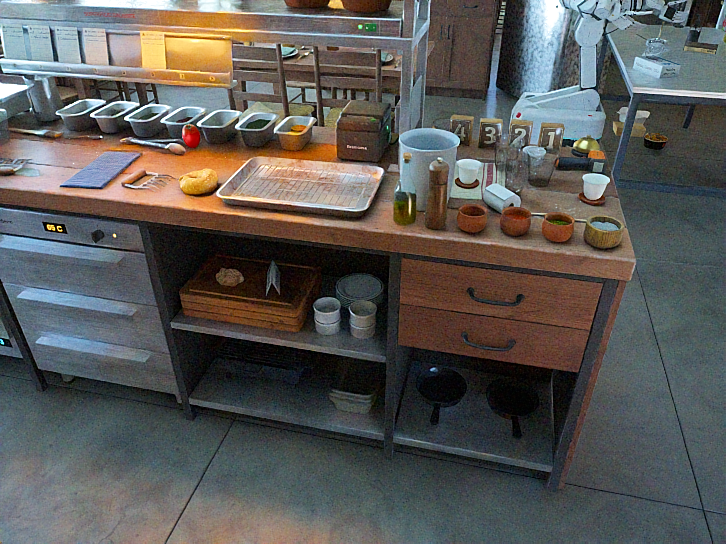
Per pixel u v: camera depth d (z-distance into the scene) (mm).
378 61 3036
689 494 1851
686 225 3326
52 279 1887
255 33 1615
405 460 1963
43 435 2055
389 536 1733
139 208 1590
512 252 1392
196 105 5179
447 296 1543
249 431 2069
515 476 1908
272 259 2095
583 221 1480
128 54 1719
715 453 1985
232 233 1598
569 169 1759
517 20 5009
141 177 1716
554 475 1815
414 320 1613
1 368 2342
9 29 1770
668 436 2047
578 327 1498
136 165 1789
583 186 1659
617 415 2128
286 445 2016
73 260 1768
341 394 1934
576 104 3852
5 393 2226
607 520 1775
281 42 1612
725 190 3201
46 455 1982
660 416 2124
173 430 2073
